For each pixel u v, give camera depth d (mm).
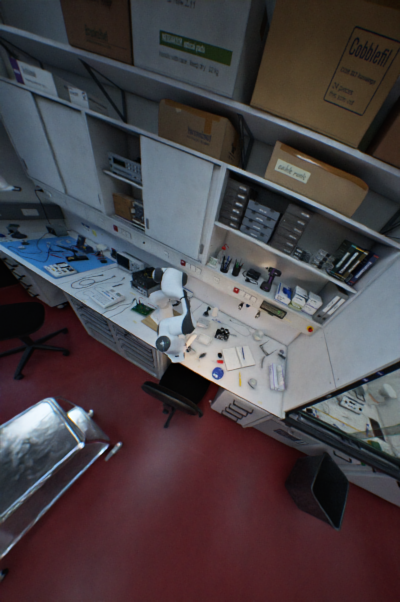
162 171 931
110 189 1224
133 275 1405
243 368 1273
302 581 966
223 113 755
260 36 588
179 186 949
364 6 419
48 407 754
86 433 955
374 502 1463
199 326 1453
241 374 1223
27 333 1132
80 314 1455
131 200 1212
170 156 867
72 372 1428
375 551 1189
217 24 529
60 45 723
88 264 1526
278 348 1609
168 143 828
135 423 1328
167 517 997
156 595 771
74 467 831
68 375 1398
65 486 770
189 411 881
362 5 419
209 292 1642
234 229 1000
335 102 547
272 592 898
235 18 508
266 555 1008
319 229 1059
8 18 961
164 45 605
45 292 1621
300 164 701
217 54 572
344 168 765
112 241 1739
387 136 550
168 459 1228
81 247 1635
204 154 803
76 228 1845
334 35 465
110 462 1096
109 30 630
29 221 1731
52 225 1644
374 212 919
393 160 578
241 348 1415
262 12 536
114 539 859
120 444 1125
